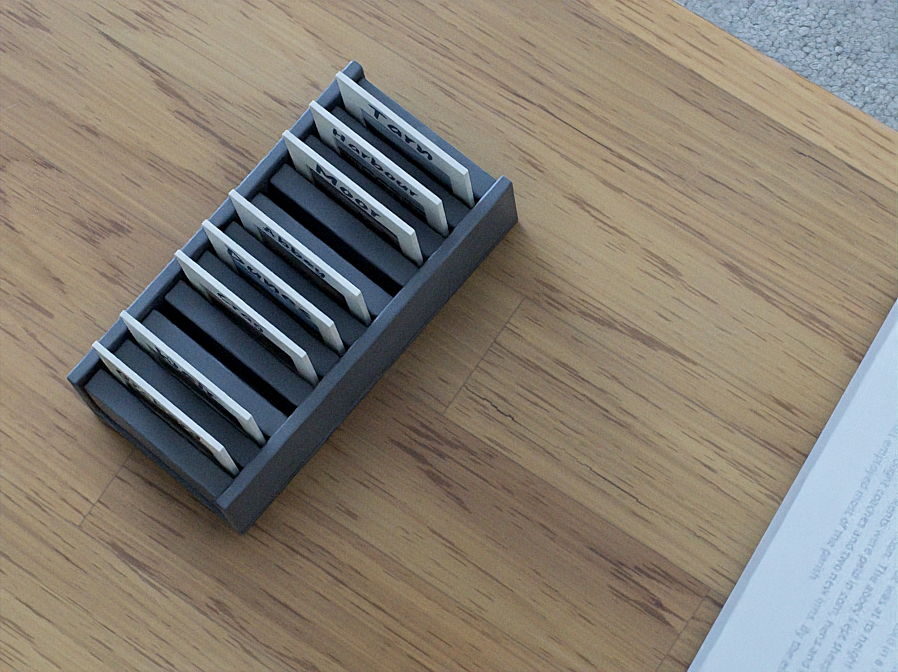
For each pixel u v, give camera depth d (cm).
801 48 163.0
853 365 78.4
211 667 77.2
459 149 81.3
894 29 162.9
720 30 81.9
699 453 77.9
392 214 75.1
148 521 78.6
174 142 82.1
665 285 79.5
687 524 77.3
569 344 79.2
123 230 81.4
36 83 83.1
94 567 78.3
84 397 77.8
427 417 78.9
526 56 82.1
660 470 77.9
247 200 78.0
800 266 79.4
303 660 77.0
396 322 76.8
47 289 81.0
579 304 79.6
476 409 78.9
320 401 75.8
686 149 80.8
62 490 79.1
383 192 77.9
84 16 83.6
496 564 77.4
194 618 77.6
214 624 77.5
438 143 78.2
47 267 81.2
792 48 163.0
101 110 82.6
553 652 76.5
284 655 77.1
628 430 78.3
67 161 82.2
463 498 78.1
